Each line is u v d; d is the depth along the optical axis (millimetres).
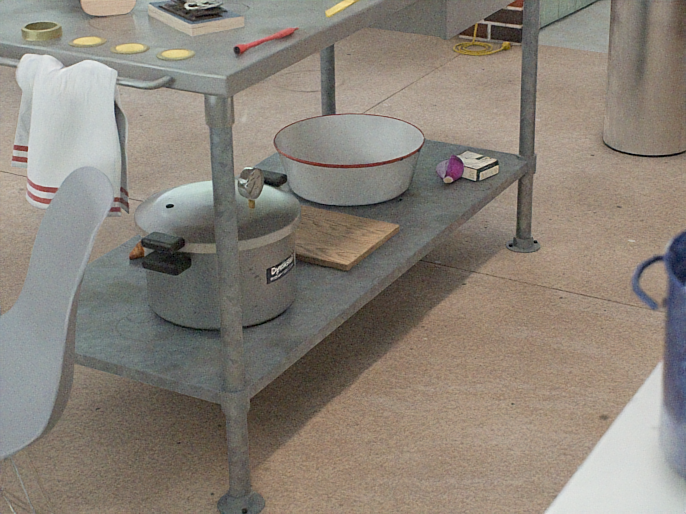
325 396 3303
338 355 3477
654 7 4434
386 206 3635
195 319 3028
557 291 3769
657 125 4582
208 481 2998
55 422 2332
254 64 2547
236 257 2690
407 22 3283
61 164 2610
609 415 3207
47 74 2556
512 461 3046
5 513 2906
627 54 4533
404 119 4993
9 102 5230
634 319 3619
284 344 2985
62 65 2597
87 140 2593
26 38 2699
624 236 4076
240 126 4957
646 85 4536
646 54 4498
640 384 3328
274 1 2917
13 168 4634
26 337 2635
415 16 3267
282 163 3684
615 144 4674
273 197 3102
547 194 4363
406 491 2953
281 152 3636
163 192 3158
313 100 5193
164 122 5007
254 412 3244
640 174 4496
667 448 1327
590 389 3311
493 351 3482
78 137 2594
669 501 1309
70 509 2915
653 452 1382
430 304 3713
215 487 2977
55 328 2571
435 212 3595
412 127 3797
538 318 3633
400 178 3637
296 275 3281
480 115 5017
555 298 3732
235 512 2887
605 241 4047
